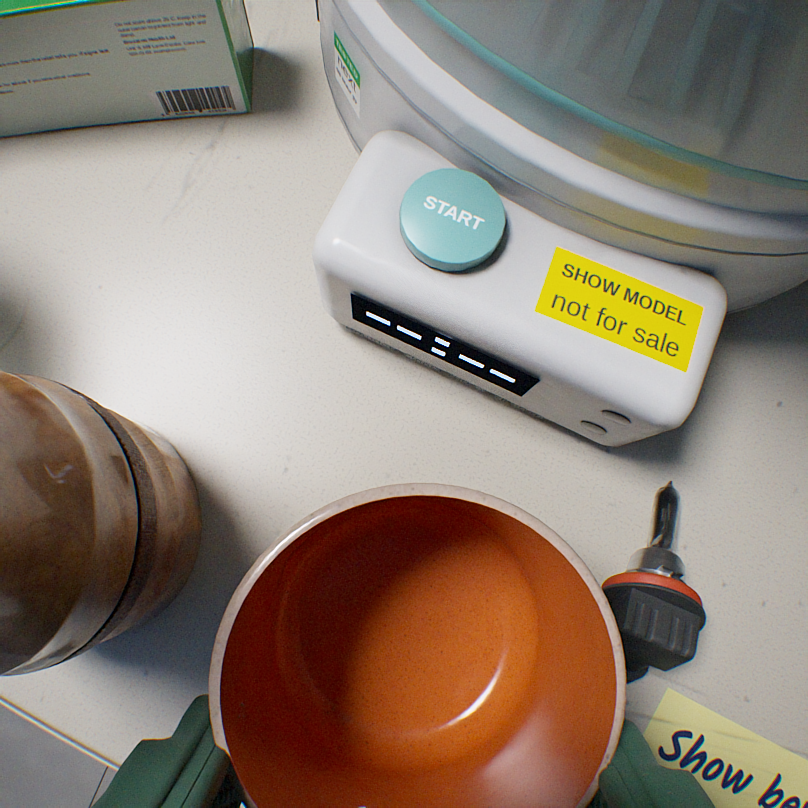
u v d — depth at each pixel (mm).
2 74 187
